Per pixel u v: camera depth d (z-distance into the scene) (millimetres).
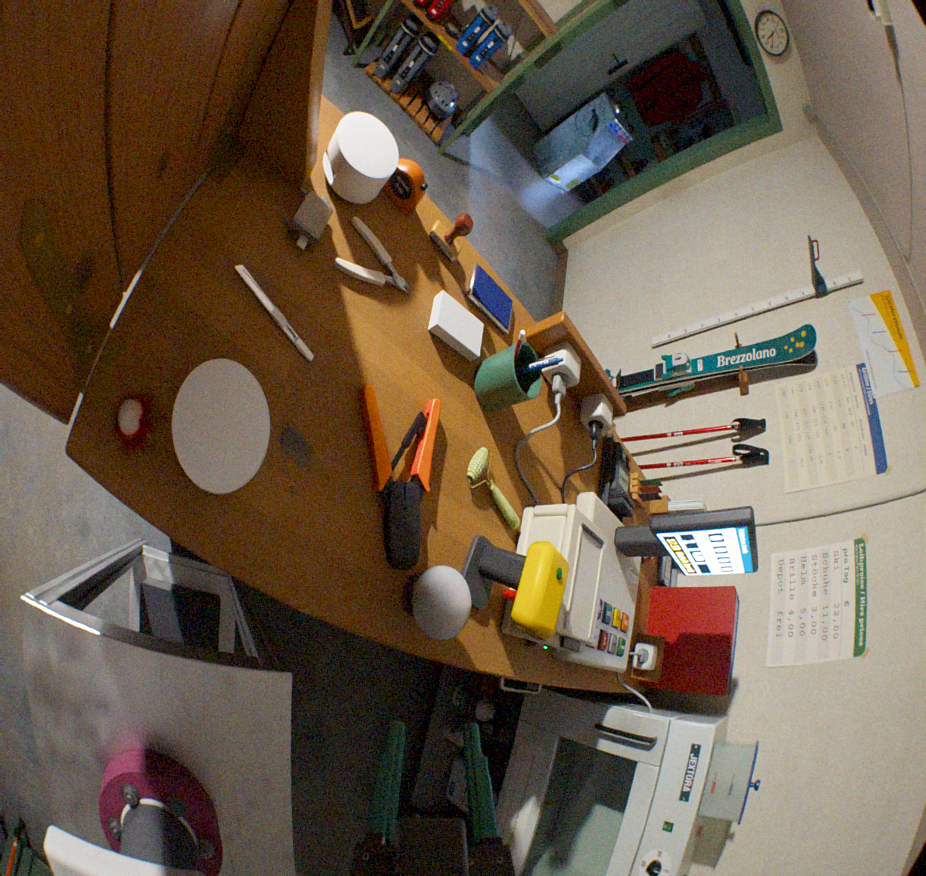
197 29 130
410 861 104
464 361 612
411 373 537
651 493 964
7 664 333
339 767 1200
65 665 183
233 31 178
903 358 533
